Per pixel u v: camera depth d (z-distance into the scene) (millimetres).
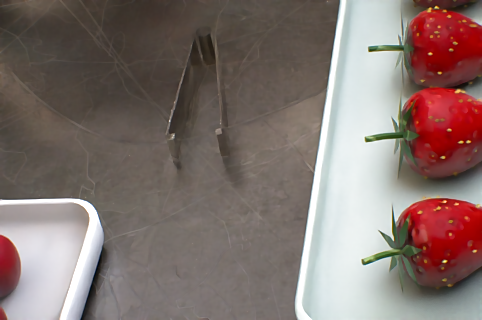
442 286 426
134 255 479
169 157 517
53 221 492
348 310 435
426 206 422
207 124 528
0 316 439
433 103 454
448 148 451
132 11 600
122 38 585
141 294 463
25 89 570
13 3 626
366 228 462
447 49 489
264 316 444
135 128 535
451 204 423
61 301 464
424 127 453
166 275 468
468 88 509
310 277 440
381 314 431
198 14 588
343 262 452
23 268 481
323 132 486
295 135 512
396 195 472
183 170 509
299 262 460
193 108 537
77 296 451
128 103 548
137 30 588
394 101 511
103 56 578
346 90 521
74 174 520
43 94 565
